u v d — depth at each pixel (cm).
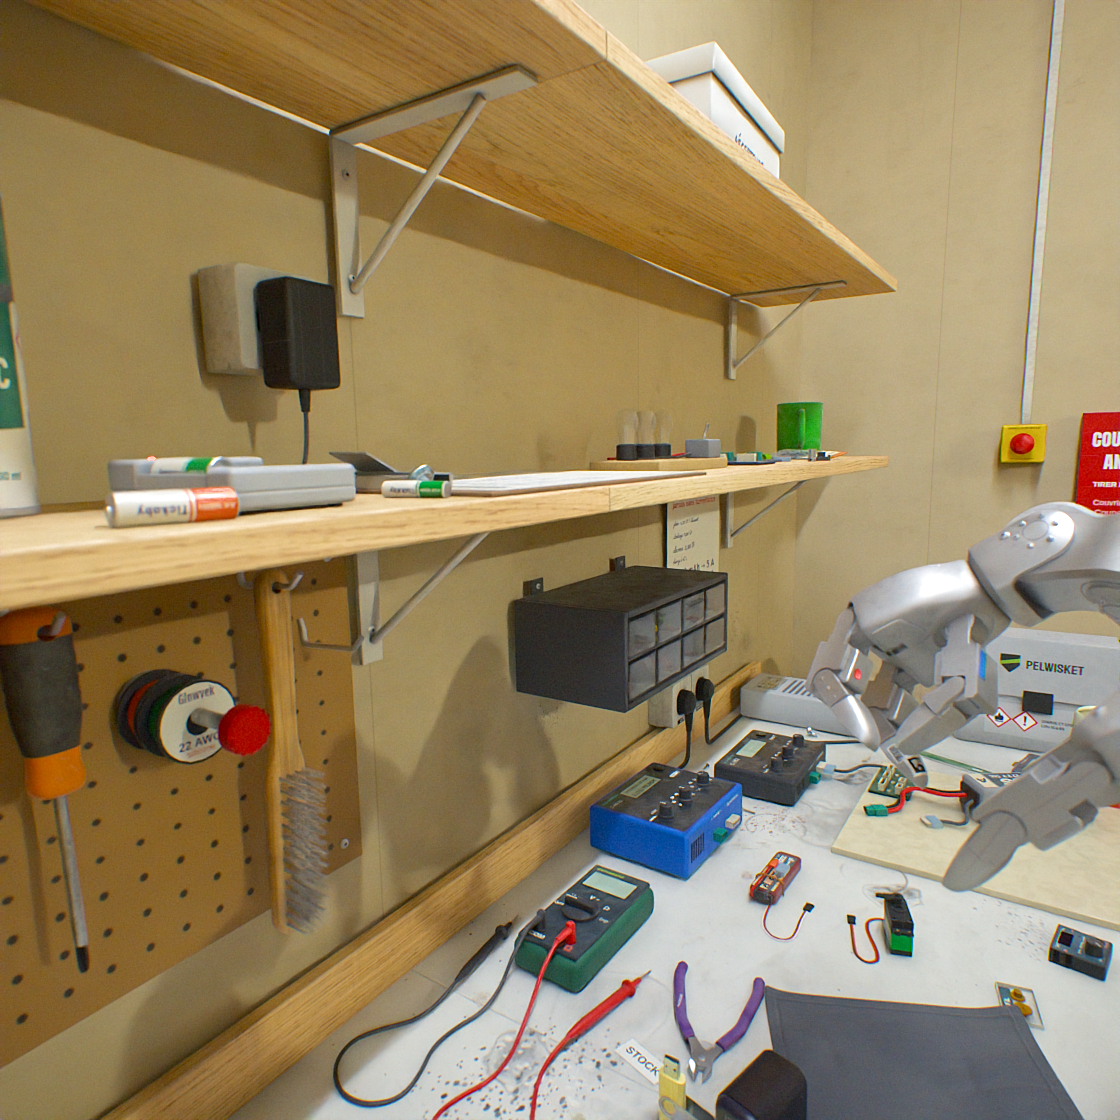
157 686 47.0
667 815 91.7
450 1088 61.0
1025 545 45.8
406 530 38.7
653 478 62.4
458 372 78.3
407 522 38.7
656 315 113.6
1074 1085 60.6
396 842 75.4
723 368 136.2
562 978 71.2
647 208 83.5
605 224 89.2
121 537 27.4
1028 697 122.4
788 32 151.6
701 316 126.9
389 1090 61.0
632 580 97.9
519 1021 67.8
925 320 158.4
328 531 34.6
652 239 96.1
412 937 74.4
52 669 40.4
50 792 40.7
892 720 51.7
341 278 63.3
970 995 70.3
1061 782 31.6
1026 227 147.1
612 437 105.2
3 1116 48.3
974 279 152.8
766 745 117.8
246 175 57.4
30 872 45.3
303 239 61.9
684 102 61.2
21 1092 49.0
